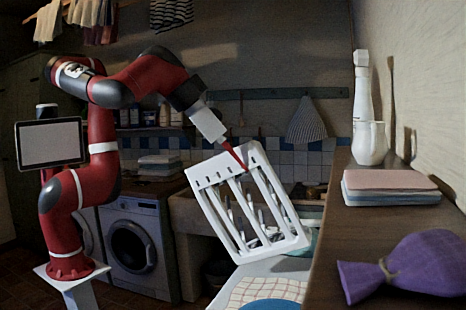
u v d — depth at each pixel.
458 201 0.255
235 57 2.237
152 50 0.678
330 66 2.033
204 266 2.221
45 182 0.864
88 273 0.922
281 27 2.097
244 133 2.298
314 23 2.019
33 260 2.461
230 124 2.322
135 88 0.643
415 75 0.439
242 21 2.179
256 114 2.249
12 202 2.594
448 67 0.279
